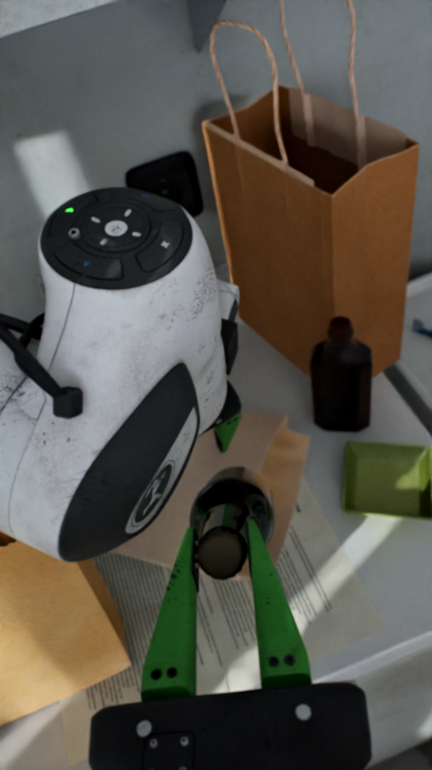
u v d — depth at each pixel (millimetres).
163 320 272
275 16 629
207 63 639
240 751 222
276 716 230
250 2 612
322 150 653
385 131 556
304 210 546
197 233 281
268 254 651
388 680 724
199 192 727
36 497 262
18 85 596
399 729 970
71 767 513
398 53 701
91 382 263
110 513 269
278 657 254
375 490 622
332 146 632
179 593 294
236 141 591
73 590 438
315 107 620
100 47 596
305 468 660
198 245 278
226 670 540
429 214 887
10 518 273
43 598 429
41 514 264
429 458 619
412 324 865
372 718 845
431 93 751
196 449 664
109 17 581
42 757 521
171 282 263
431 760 1207
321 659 532
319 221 534
